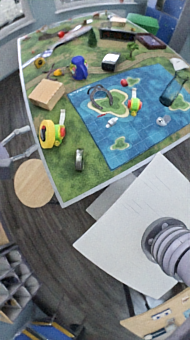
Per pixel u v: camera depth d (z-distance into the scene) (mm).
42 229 1244
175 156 1507
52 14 1096
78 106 598
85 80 647
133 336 726
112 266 418
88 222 1296
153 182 507
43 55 702
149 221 469
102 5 1245
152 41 790
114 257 429
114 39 765
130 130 578
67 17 1272
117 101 614
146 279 400
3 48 1134
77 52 719
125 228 461
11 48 1235
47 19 1144
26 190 723
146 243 406
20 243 1171
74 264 1159
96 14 843
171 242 297
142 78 664
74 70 573
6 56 1301
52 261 1149
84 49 730
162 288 383
